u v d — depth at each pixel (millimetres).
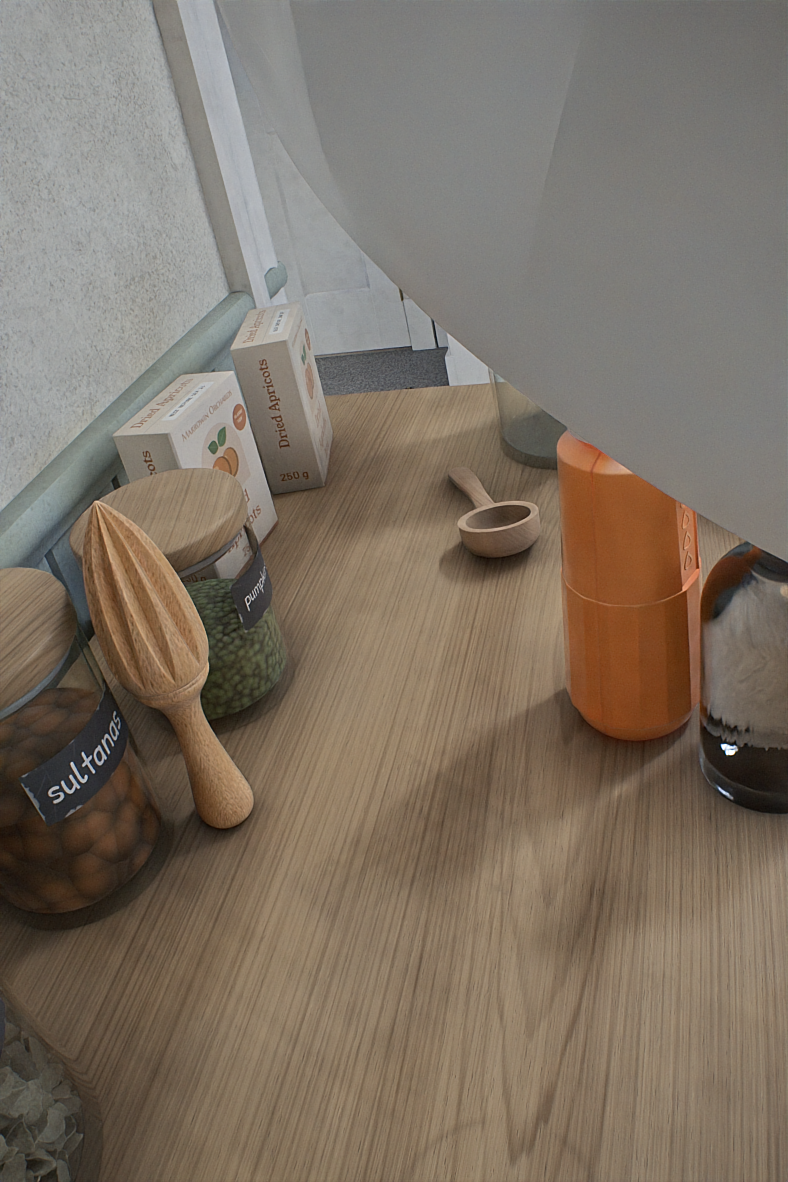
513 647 485
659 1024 301
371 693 474
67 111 573
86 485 569
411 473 664
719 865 350
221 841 408
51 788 340
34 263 546
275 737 459
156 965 357
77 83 582
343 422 759
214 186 756
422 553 575
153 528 423
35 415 549
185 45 688
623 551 354
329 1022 324
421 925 353
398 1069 304
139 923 376
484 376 2853
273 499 669
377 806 410
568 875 361
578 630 390
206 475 461
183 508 434
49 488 537
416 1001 326
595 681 397
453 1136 281
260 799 425
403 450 697
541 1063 297
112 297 631
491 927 347
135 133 655
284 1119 295
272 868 390
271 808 420
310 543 608
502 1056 302
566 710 439
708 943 323
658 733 406
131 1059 322
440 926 352
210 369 749
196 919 373
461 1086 295
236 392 578
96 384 612
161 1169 284
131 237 653
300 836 403
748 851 353
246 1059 316
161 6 672
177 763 455
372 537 601
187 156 733
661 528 349
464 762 423
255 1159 284
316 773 433
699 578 376
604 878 356
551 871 364
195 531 415
